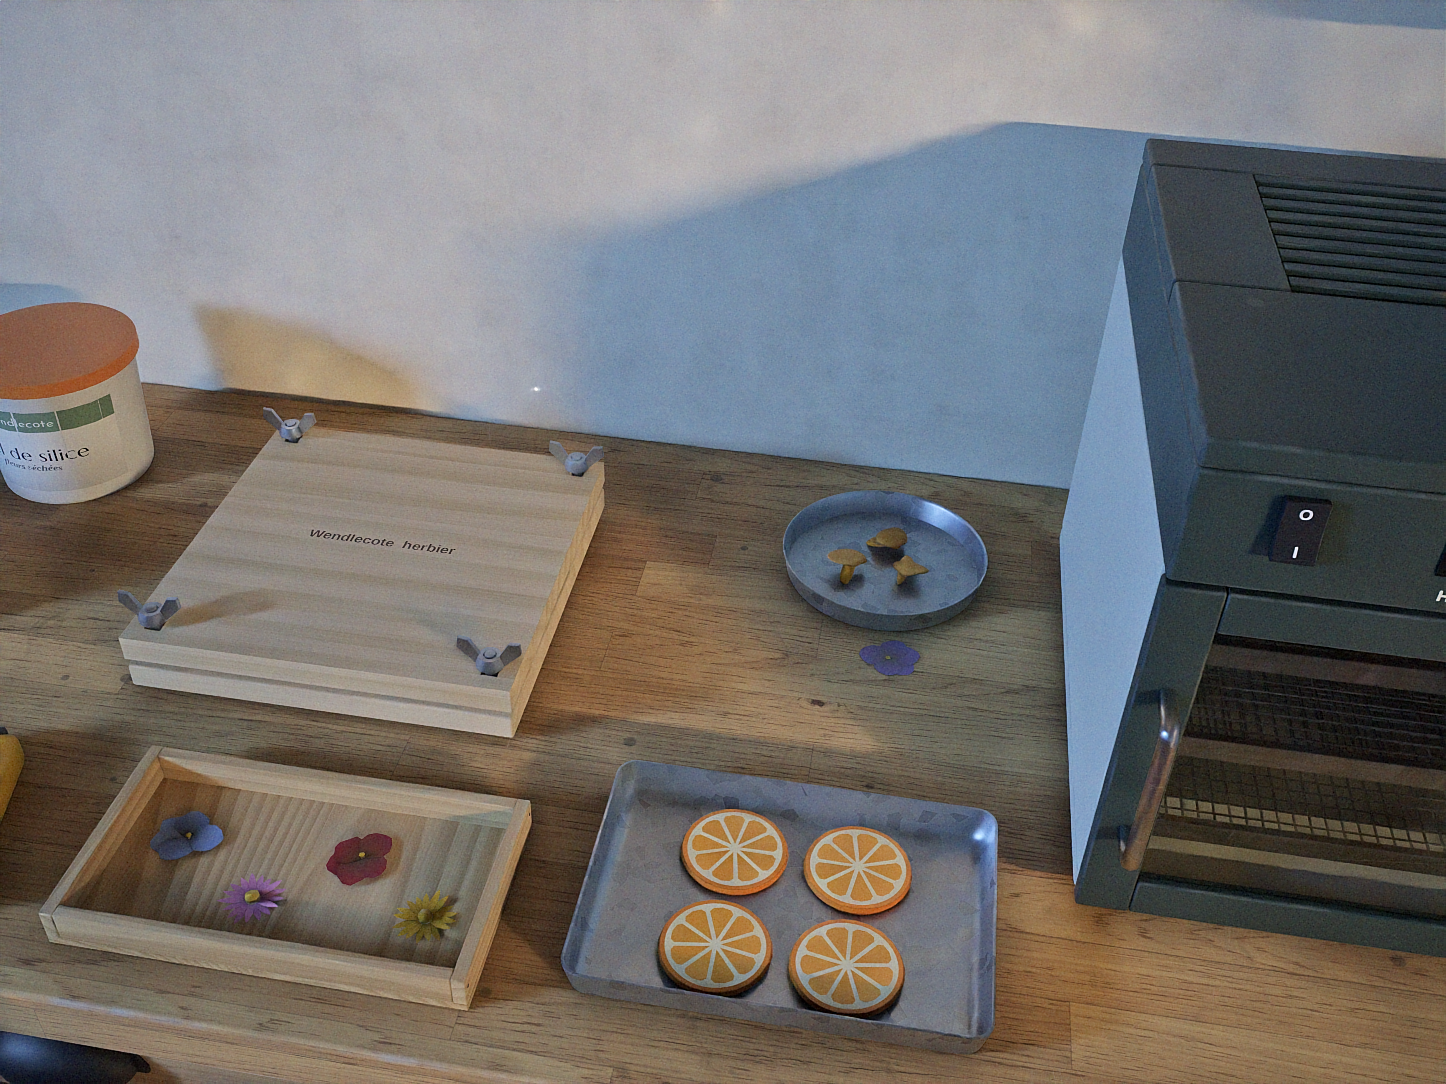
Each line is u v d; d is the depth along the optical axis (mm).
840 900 817
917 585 1058
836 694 967
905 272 1082
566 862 846
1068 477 1166
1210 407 642
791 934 805
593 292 1137
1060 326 1087
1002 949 805
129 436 1118
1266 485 630
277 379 1239
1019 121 1000
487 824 858
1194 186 839
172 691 951
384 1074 749
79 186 1156
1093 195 1022
